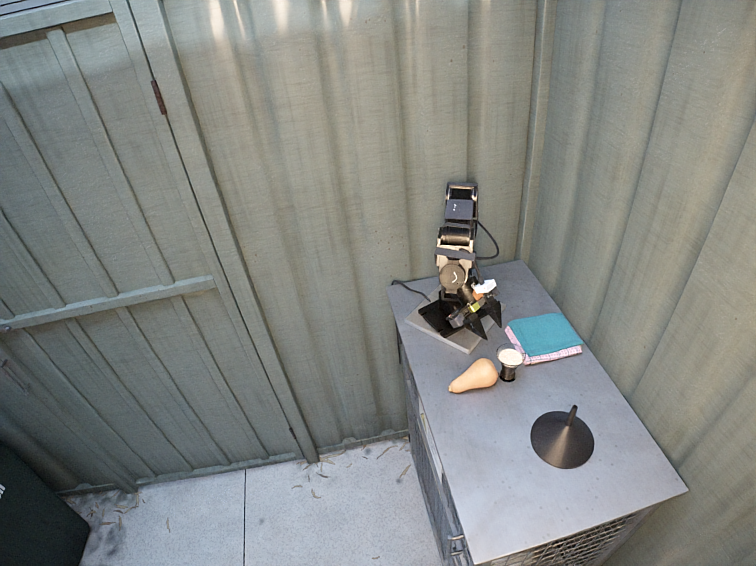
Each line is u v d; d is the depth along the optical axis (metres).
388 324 1.508
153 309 1.266
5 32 0.730
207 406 1.594
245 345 1.399
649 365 0.864
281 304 1.359
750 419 0.613
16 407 1.409
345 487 1.840
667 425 0.826
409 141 1.129
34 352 1.252
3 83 0.803
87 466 1.712
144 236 1.096
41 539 1.404
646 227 0.801
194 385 1.508
